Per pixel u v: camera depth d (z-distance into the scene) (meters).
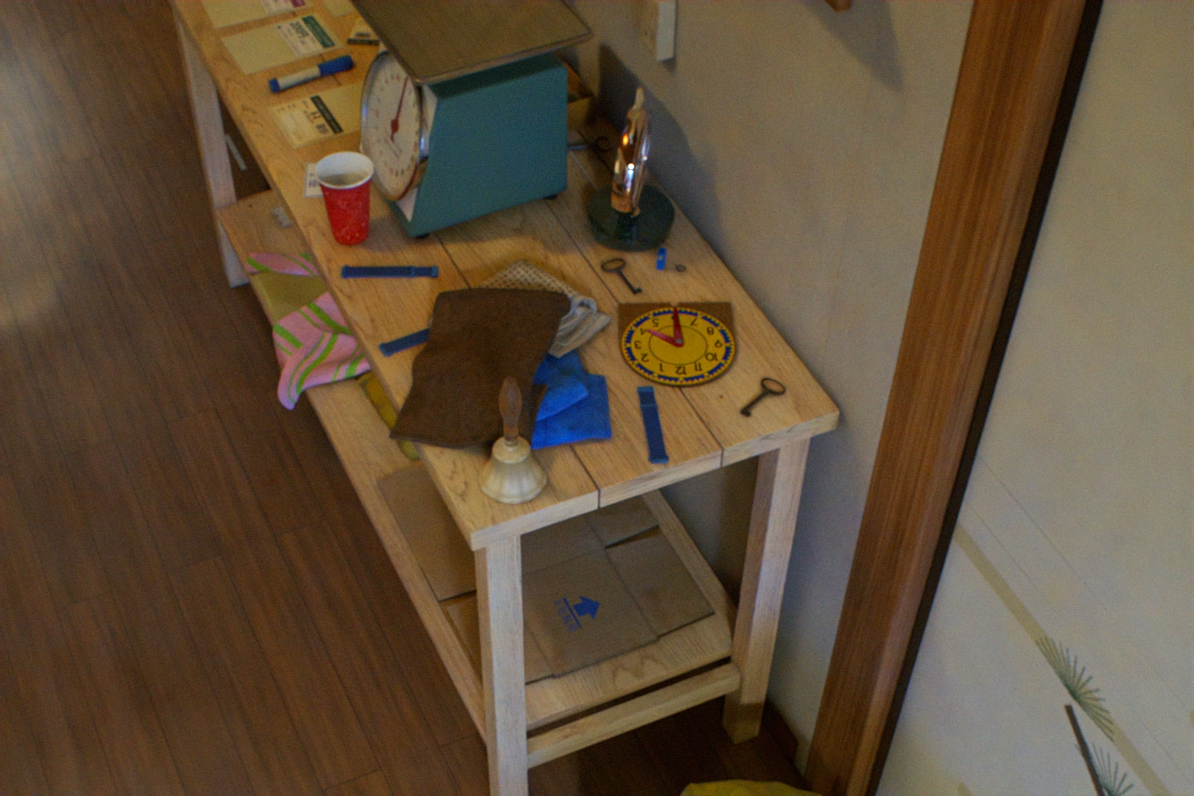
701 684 2.466
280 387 2.840
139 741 2.613
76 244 3.357
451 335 2.044
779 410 2.005
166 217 3.410
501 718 2.264
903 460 1.925
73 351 3.160
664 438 1.974
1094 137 1.447
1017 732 1.968
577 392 1.958
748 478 2.378
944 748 2.167
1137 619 1.652
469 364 1.976
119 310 3.232
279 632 2.749
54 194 3.459
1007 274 1.646
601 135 2.341
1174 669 1.621
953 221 1.647
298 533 2.881
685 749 2.618
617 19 2.235
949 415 1.796
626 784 2.577
